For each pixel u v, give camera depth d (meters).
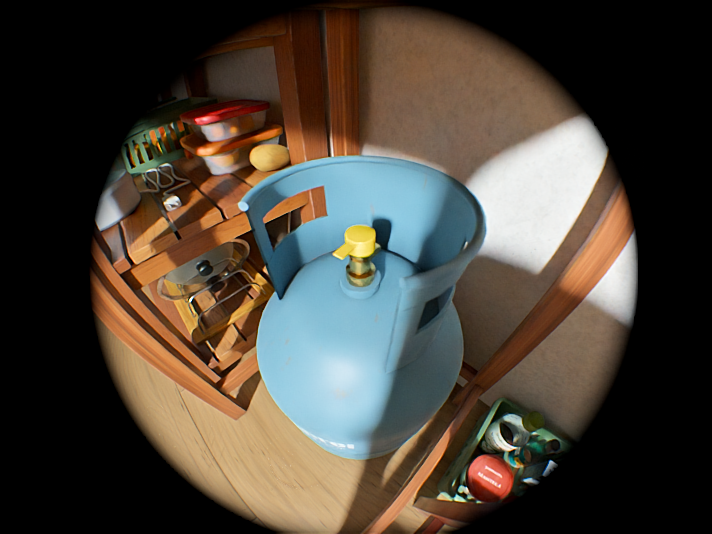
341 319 0.256
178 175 0.512
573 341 0.344
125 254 0.317
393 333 0.185
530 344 0.342
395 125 0.374
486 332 0.473
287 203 0.501
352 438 0.245
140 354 0.297
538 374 0.428
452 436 0.419
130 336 0.275
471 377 0.514
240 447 0.522
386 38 0.300
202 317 0.635
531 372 0.439
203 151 0.436
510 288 0.384
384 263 0.319
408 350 0.213
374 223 0.341
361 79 0.367
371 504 0.450
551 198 0.275
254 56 0.507
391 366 0.226
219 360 0.573
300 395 0.246
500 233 0.349
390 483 0.481
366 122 0.409
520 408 0.479
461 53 0.252
